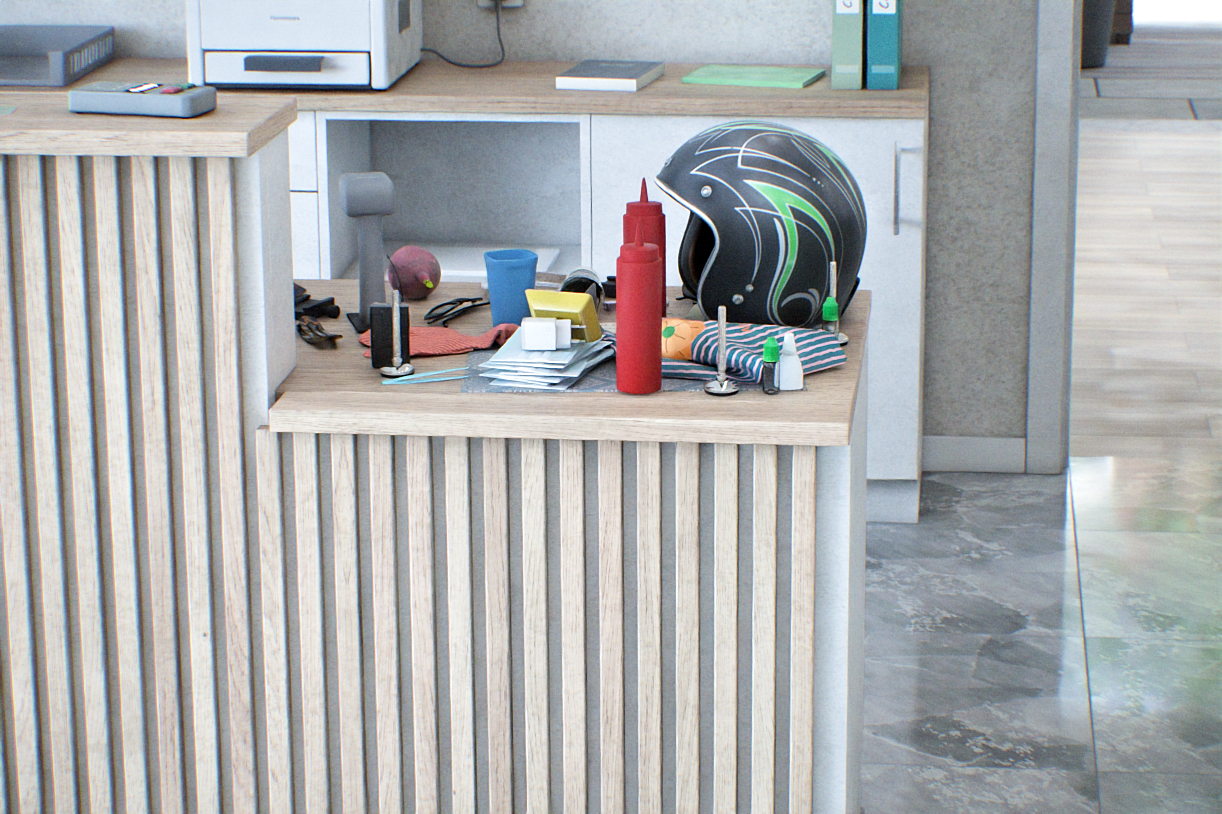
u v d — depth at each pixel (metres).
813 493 3.648
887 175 5.500
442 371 3.795
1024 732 4.679
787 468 3.667
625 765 3.787
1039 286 5.935
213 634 3.791
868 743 4.641
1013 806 4.397
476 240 6.034
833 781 3.761
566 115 5.541
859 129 5.485
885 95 5.511
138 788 3.848
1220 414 6.454
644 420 3.620
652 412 3.647
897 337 5.573
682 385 3.760
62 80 5.675
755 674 3.714
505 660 3.747
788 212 3.940
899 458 5.631
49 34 6.005
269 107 3.714
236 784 3.831
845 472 3.660
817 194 3.956
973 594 5.320
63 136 3.573
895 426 5.616
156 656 3.800
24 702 3.836
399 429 3.658
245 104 3.737
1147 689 4.856
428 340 3.969
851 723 3.947
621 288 3.696
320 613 3.760
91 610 3.794
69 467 3.773
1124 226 8.340
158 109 3.644
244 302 3.693
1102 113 10.115
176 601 3.791
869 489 5.720
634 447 3.682
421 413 3.652
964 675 4.926
